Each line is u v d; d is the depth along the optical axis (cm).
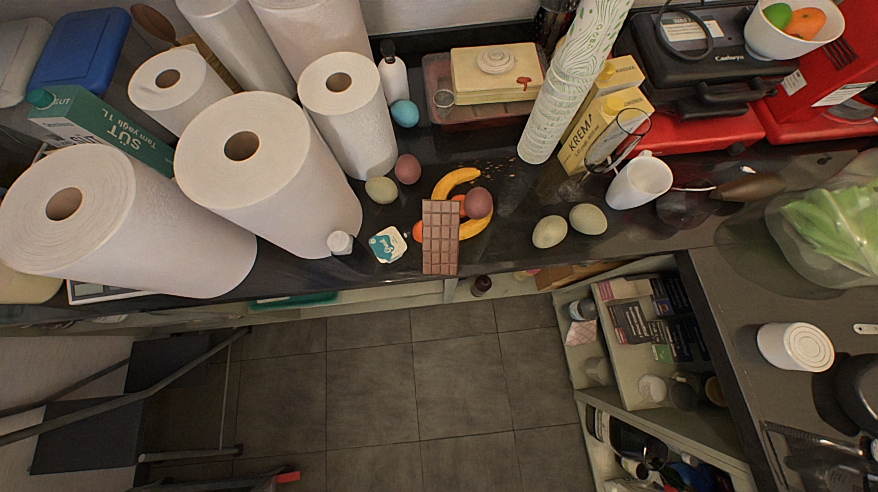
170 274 43.8
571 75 42.0
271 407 132.5
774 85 54.3
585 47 38.3
